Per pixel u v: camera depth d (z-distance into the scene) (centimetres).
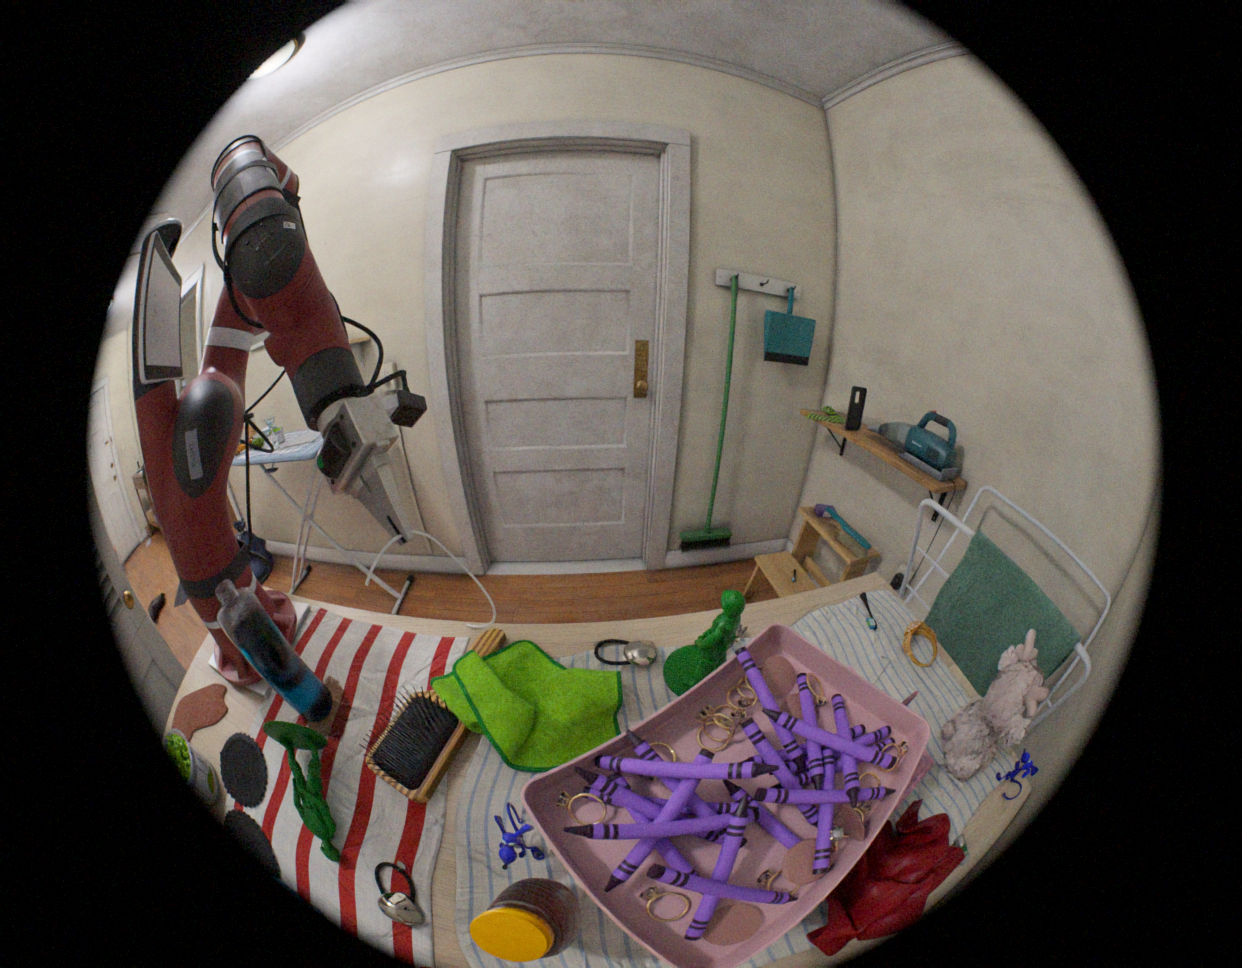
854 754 10.1
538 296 122.2
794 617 41.4
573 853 8.3
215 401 16.8
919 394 87.3
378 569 153.1
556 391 138.8
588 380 138.6
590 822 10.2
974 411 63.5
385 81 45.1
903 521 97.2
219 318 19.4
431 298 105.5
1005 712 9.5
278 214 11.2
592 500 164.2
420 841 11.8
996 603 27.2
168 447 10.2
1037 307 30.0
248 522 25.3
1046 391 34.1
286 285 15.3
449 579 155.8
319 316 22.1
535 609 144.2
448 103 66.7
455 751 22.1
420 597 140.7
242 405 24.1
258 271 11.7
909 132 44.2
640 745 12.8
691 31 46.7
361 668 28.3
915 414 90.3
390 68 37.7
